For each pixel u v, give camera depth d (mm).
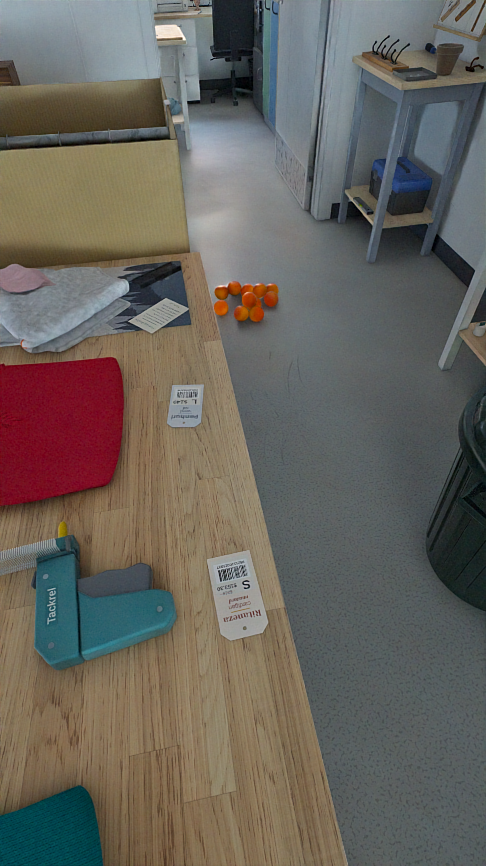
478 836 1014
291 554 1465
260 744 379
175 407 649
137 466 579
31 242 924
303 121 2997
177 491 551
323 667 1240
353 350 2171
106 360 695
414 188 2553
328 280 2612
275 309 2426
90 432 594
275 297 2390
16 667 424
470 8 2159
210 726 388
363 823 1030
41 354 742
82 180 858
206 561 489
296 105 3097
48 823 320
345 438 1795
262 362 2129
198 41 5348
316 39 2599
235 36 4758
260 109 4832
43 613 432
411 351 2154
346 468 1695
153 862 335
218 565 484
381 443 1773
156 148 841
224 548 498
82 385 656
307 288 2560
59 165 836
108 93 1182
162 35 3724
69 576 456
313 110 2817
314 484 1649
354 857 995
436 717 1159
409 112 2710
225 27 4708
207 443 603
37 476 547
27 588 474
